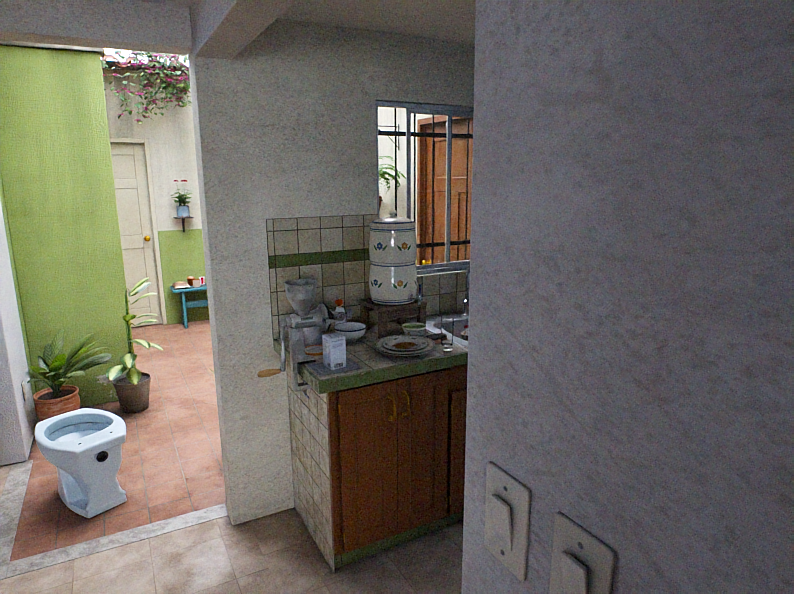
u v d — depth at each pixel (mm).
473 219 604
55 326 3669
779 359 336
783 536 344
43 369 3295
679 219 386
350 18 2220
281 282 2423
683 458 404
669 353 405
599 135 440
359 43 2393
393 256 2384
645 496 438
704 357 380
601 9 423
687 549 408
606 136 434
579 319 481
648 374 423
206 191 2202
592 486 489
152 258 5855
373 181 2556
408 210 2717
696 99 364
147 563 2286
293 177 2366
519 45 509
